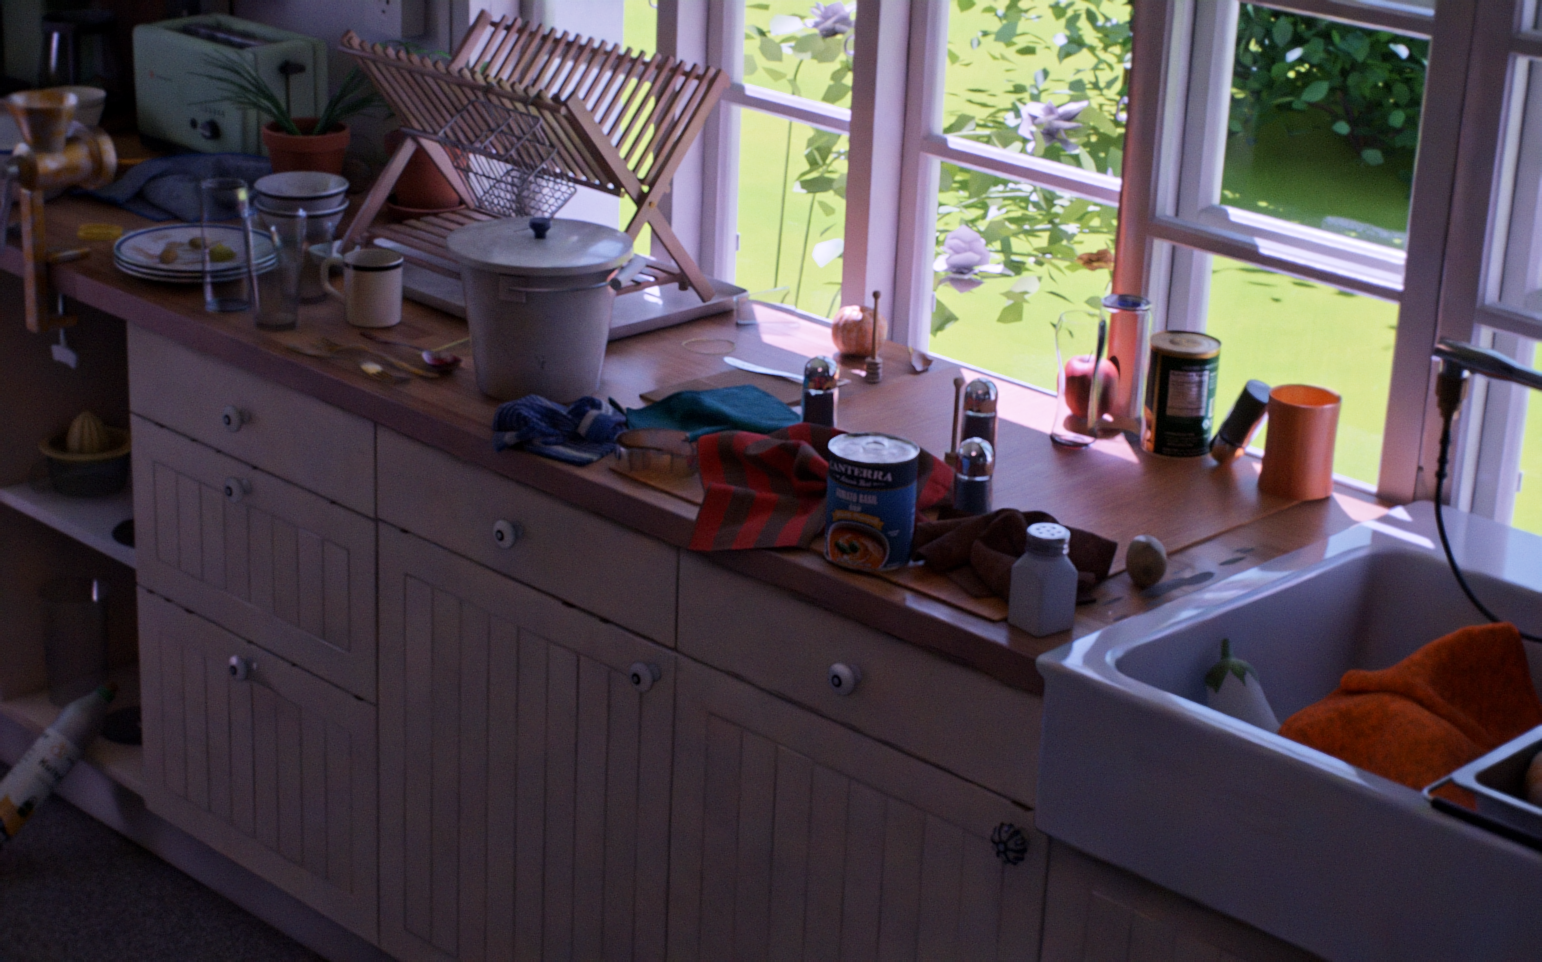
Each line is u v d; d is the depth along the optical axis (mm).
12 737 4190
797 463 2953
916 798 2819
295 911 3757
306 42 4144
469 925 3396
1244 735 2476
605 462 3093
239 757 3670
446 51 4015
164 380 3598
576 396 3270
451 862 3394
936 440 3193
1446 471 3030
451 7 3993
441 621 3302
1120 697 2555
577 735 3175
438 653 3320
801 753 2922
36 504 3966
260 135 4118
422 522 3286
